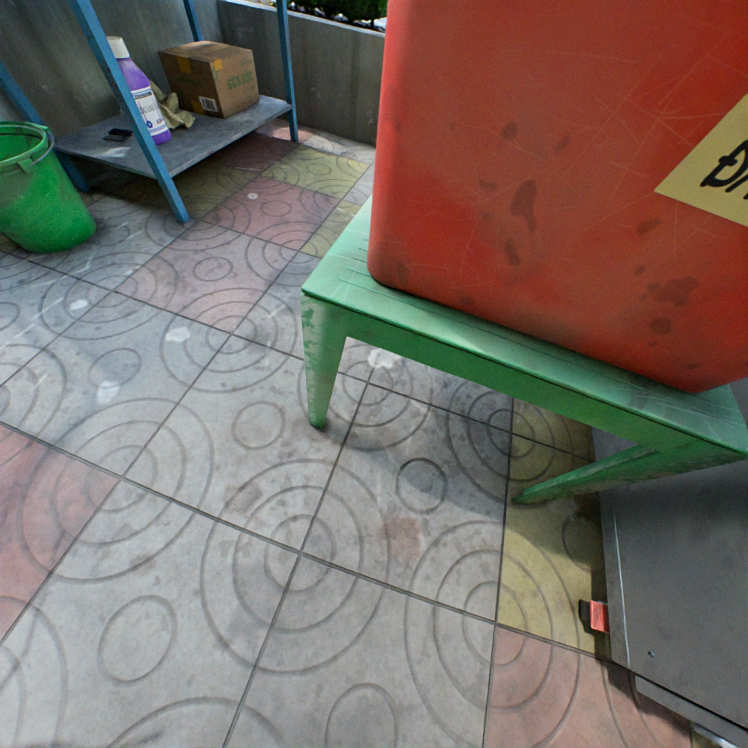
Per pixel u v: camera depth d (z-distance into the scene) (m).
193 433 0.571
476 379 0.291
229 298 0.769
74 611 0.403
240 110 1.087
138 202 0.936
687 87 0.112
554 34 0.112
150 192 0.974
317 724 0.382
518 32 0.115
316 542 0.504
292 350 0.711
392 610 0.467
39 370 0.588
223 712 0.374
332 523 0.525
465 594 0.493
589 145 0.140
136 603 0.421
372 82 1.224
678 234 0.159
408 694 0.413
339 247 0.305
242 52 0.997
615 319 0.224
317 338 0.327
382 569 0.497
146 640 0.401
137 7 0.905
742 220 0.142
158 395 0.601
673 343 0.224
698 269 0.171
